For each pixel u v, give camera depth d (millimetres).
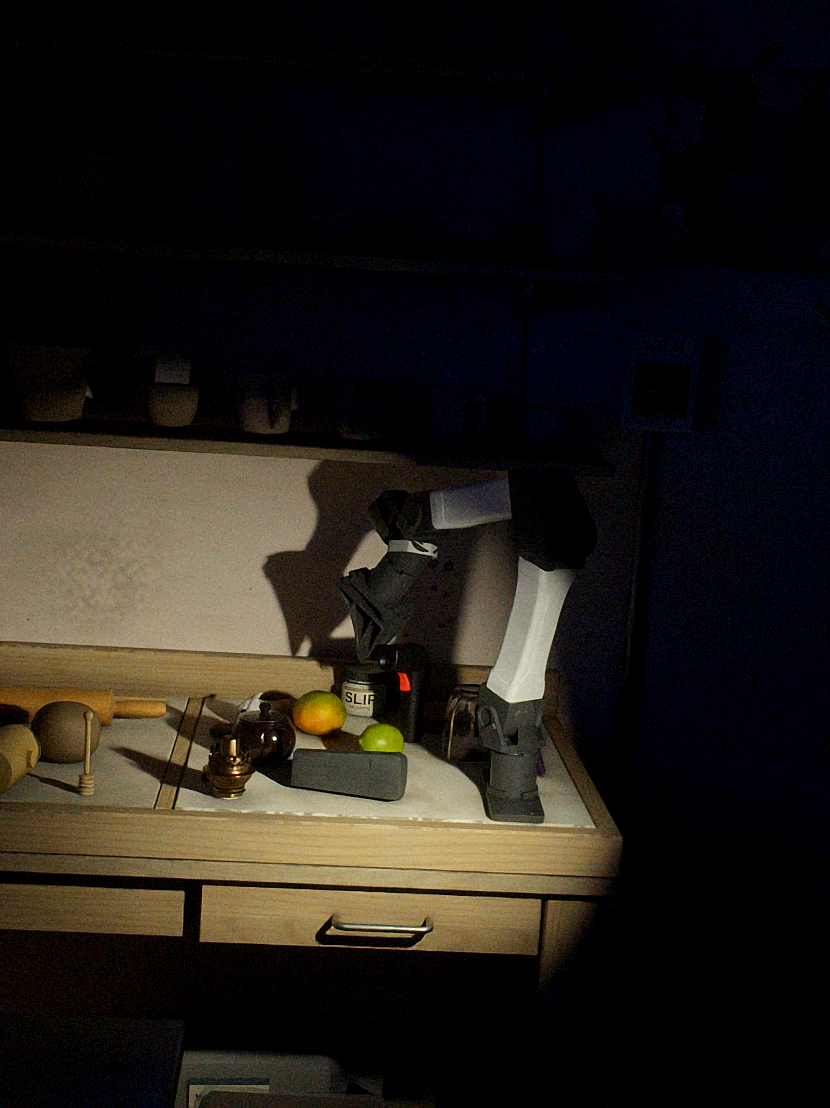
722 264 2568
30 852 2011
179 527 2586
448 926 2076
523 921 2081
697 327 2582
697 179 2525
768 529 2642
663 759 2695
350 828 2029
